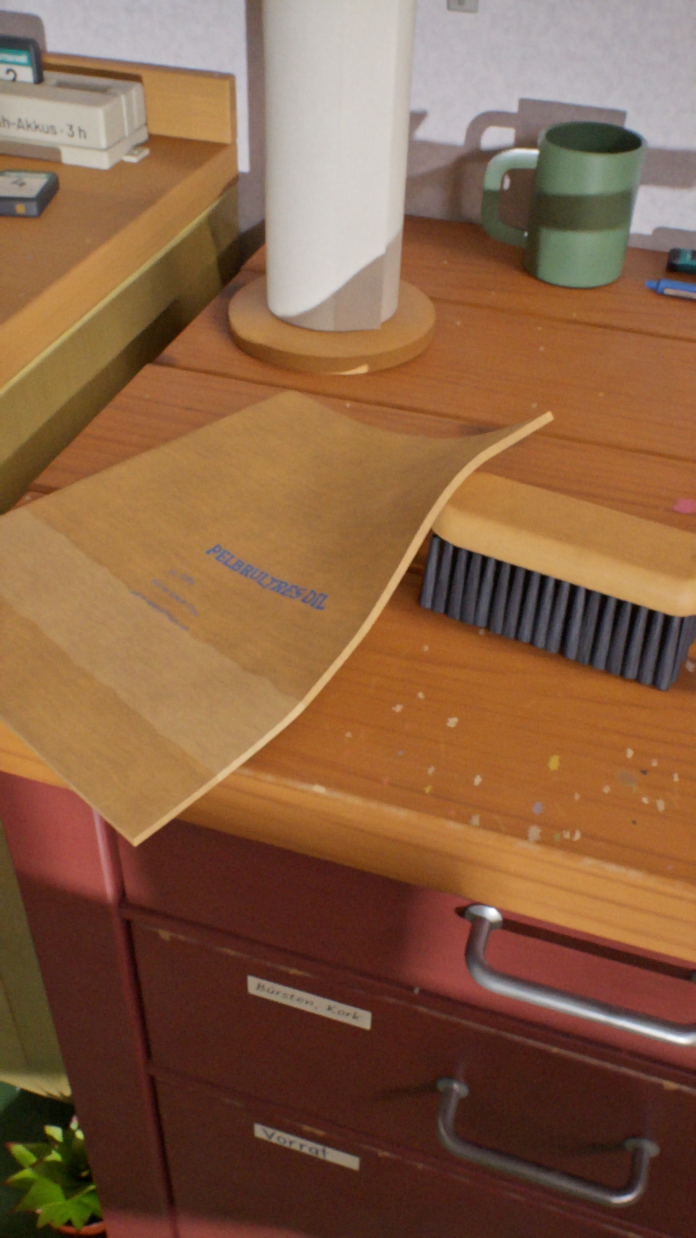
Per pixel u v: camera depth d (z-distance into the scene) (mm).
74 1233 1059
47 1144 1094
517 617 522
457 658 517
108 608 531
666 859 433
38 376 721
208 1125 801
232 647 506
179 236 876
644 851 436
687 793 459
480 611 528
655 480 636
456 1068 653
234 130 930
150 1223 943
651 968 543
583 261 814
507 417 685
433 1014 628
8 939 958
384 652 519
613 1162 663
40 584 543
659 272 857
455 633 531
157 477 616
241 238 1001
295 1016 672
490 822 444
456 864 456
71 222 795
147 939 670
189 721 473
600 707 495
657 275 853
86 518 585
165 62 925
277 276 724
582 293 824
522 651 522
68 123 863
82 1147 1080
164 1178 889
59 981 728
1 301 696
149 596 538
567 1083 627
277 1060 712
